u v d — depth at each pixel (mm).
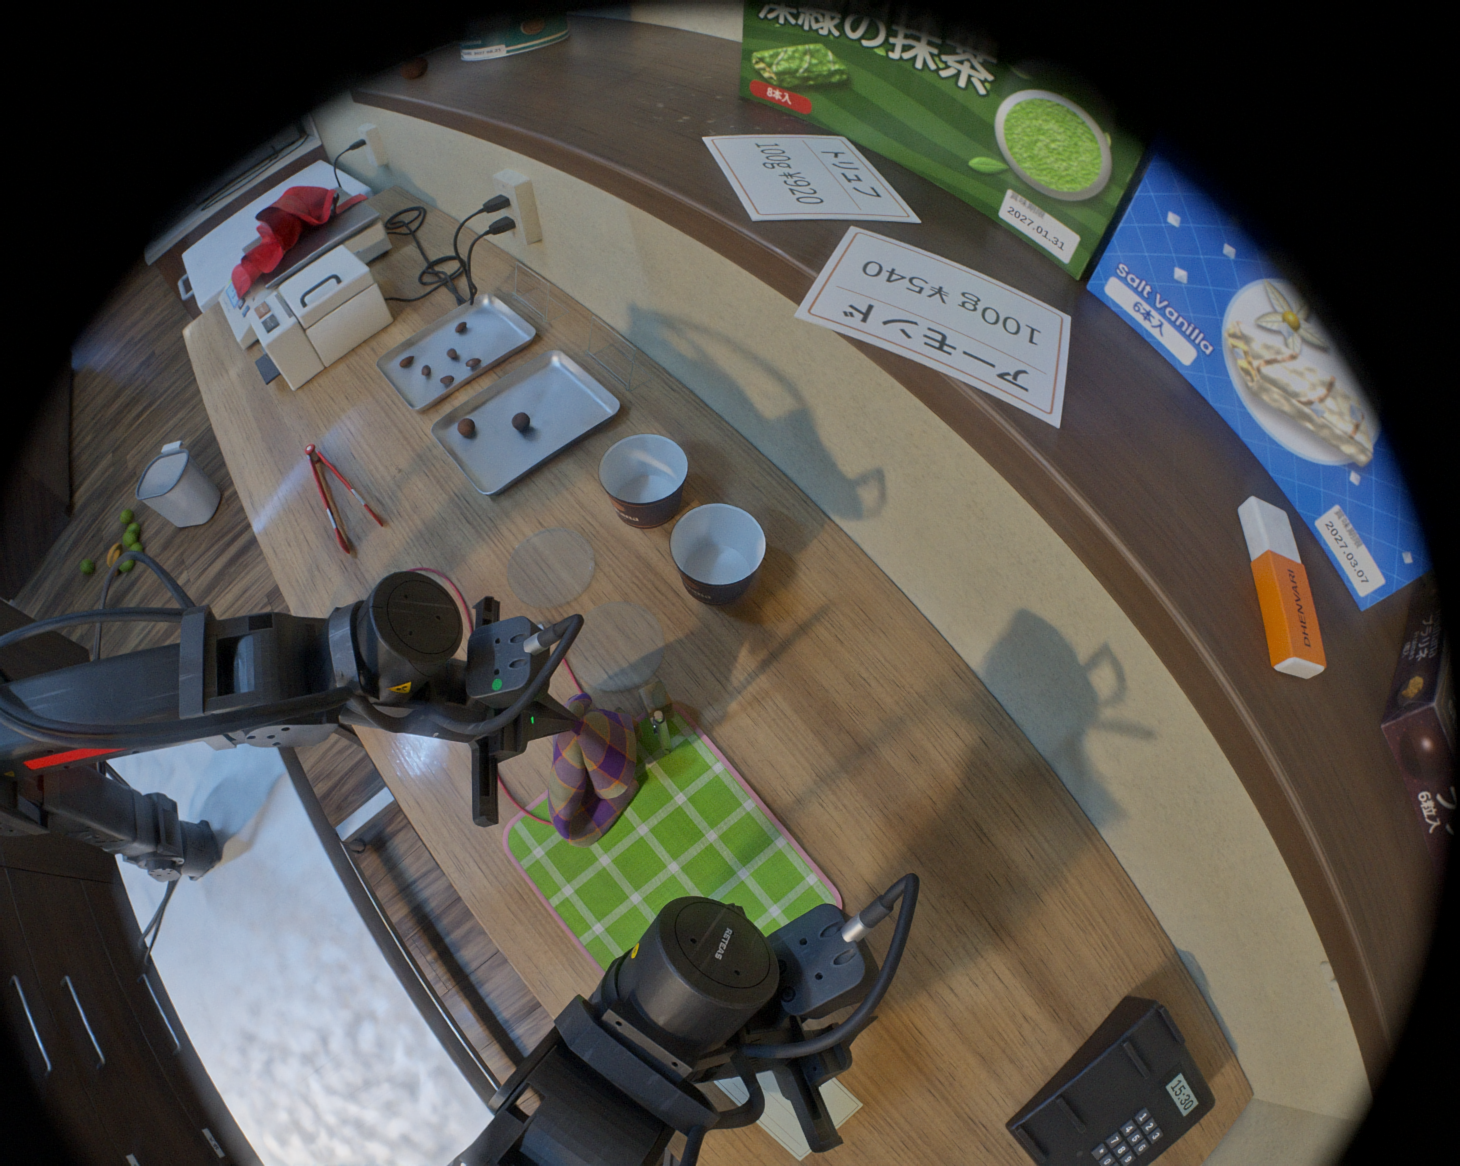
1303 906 396
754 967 295
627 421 759
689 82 235
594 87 235
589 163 215
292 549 726
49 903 887
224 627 321
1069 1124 560
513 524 728
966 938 637
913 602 713
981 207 201
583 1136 249
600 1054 278
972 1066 608
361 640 343
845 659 696
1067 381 180
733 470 744
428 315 815
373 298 744
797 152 209
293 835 631
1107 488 171
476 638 407
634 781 653
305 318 686
